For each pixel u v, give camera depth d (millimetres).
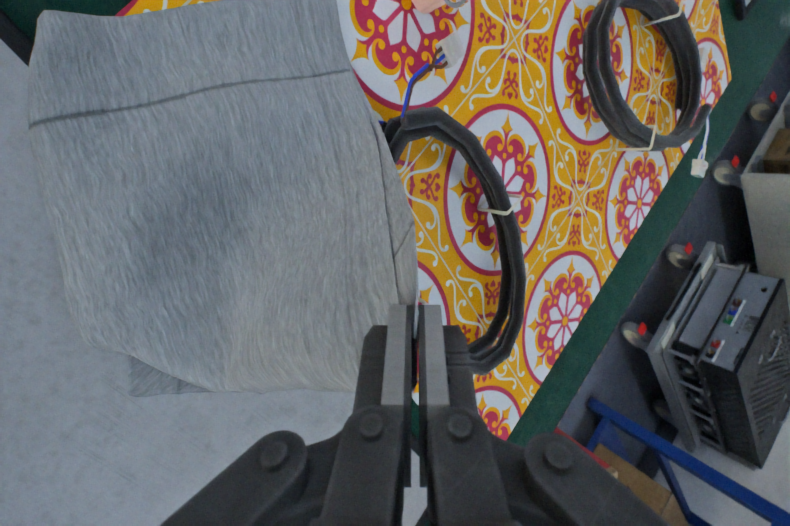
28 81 170
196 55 209
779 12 527
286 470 75
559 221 371
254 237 220
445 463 75
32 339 191
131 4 197
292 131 225
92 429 208
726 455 1872
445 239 310
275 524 74
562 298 389
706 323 1675
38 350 193
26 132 180
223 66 213
